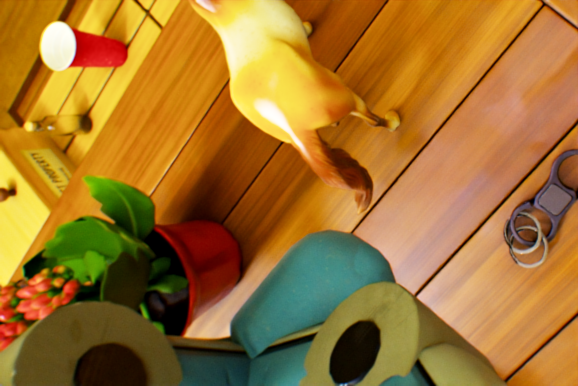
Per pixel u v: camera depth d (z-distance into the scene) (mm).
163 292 351
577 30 313
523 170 327
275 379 66
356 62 369
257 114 256
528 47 324
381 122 319
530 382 329
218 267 376
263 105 252
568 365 320
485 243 337
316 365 63
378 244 367
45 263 338
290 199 394
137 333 60
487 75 334
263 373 69
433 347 56
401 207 359
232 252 397
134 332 60
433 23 347
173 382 59
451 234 346
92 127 895
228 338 91
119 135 460
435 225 350
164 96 439
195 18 424
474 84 338
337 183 277
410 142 355
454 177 344
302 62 254
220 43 415
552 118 320
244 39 256
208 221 410
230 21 261
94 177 291
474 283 341
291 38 264
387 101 361
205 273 360
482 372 53
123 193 315
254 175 406
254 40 255
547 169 321
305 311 77
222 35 267
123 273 261
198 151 427
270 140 399
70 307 55
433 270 352
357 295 68
